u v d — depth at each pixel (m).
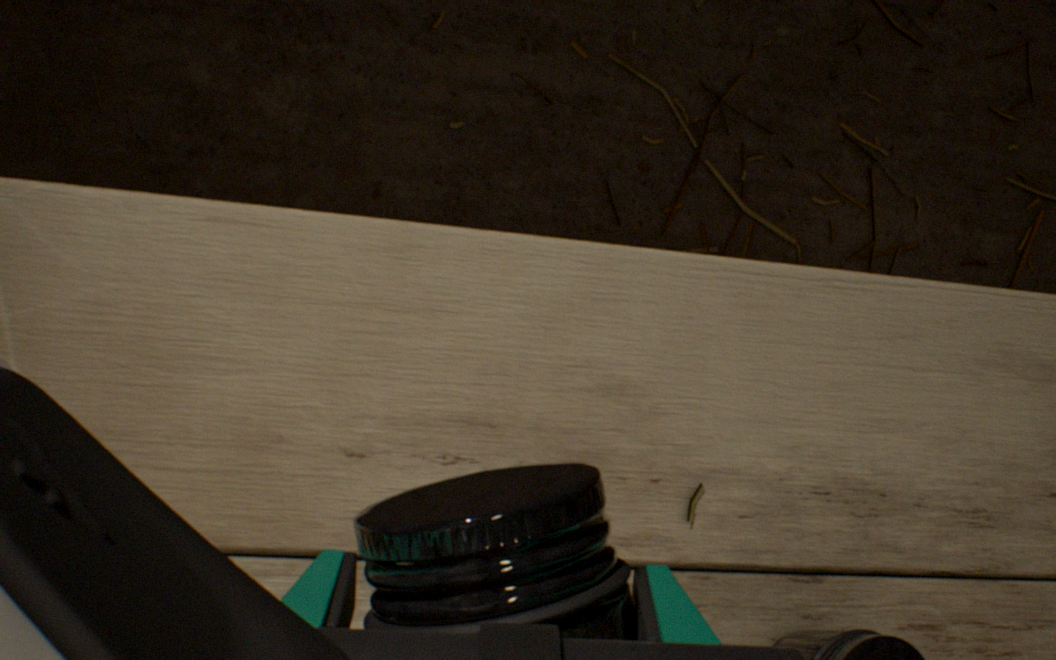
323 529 0.562
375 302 0.577
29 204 0.533
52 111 1.296
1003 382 0.679
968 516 0.666
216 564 0.100
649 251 0.621
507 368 0.594
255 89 1.364
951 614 0.660
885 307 0.660
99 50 1.315
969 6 1.661
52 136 1.295
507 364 0.594
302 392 0.564
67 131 1.300
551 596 0.261
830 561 0.639
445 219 1.419
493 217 1.437
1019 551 0.675
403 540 0.258
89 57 1.312
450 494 0.277
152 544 0.097
